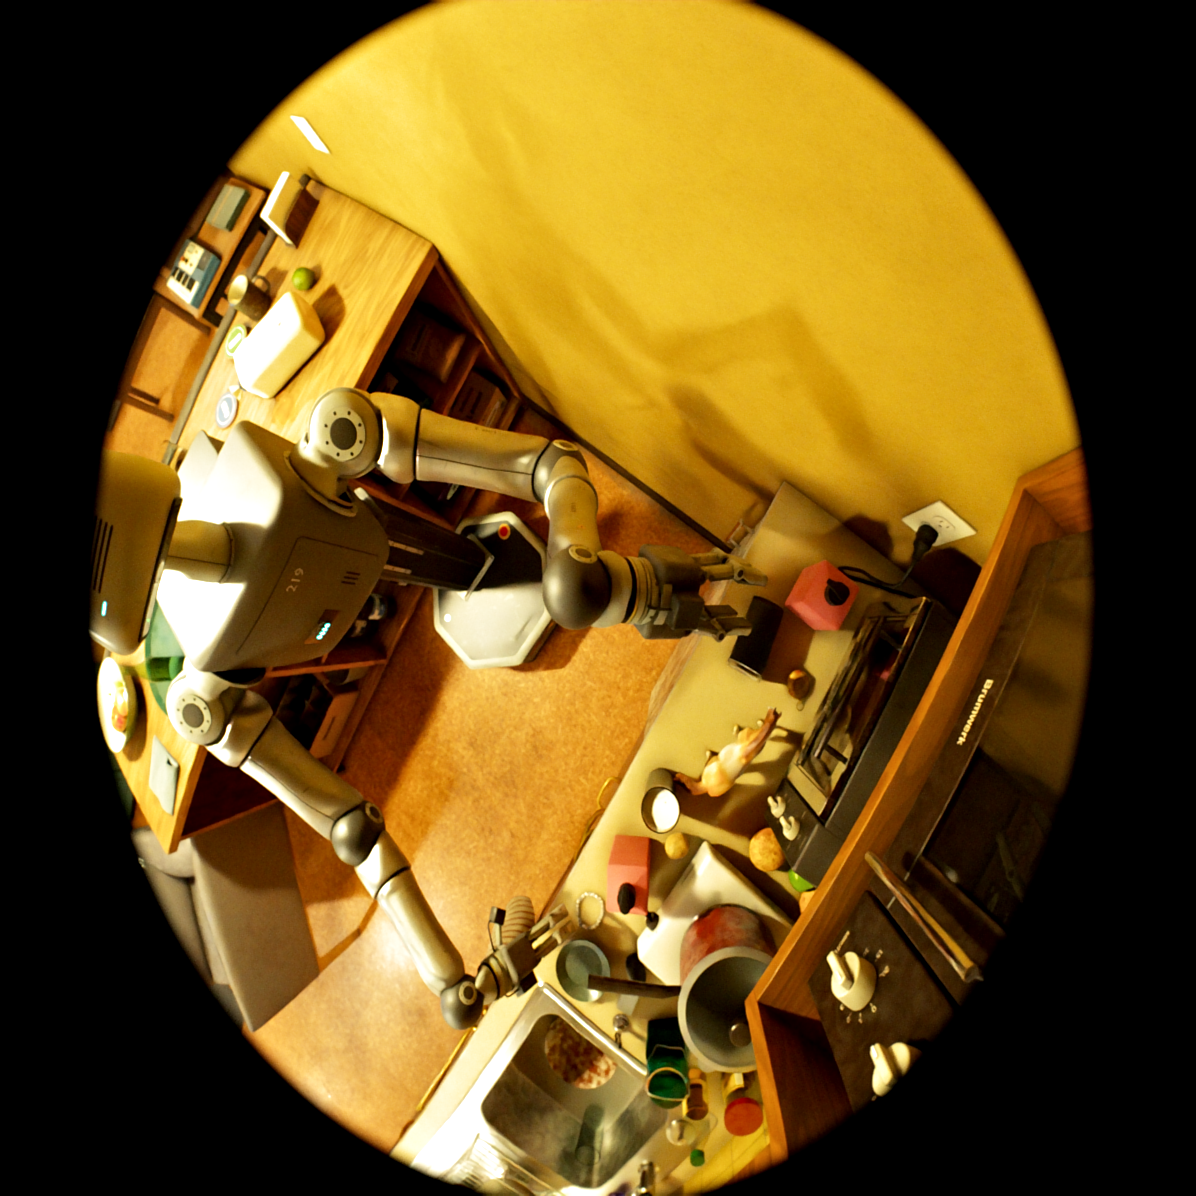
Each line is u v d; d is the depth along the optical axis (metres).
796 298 0.493
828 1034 0.350
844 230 0.378
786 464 0.855
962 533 0.612
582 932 0.928
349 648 1.759
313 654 0.775
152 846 1.376
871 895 0.408
